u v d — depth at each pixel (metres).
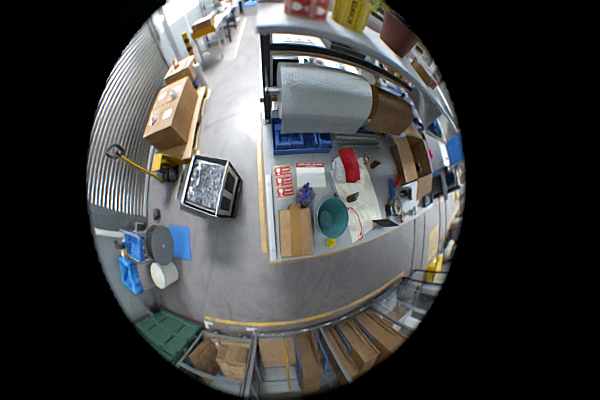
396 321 0.577
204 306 1.262
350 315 1.173
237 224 1.544
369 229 0.730
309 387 0.338
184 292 1.283
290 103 0.451
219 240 1.493
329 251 0.704
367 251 1.475
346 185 0.792
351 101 0.441
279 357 1.000
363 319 0.992
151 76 1.270
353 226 0.736
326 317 1.267
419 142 0.746
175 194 1.595
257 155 1.735
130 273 0.661
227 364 0.644
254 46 2.368
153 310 0.964
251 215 1.572
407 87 0.470
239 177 1.546
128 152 1.092
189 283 1.328
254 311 1.295
